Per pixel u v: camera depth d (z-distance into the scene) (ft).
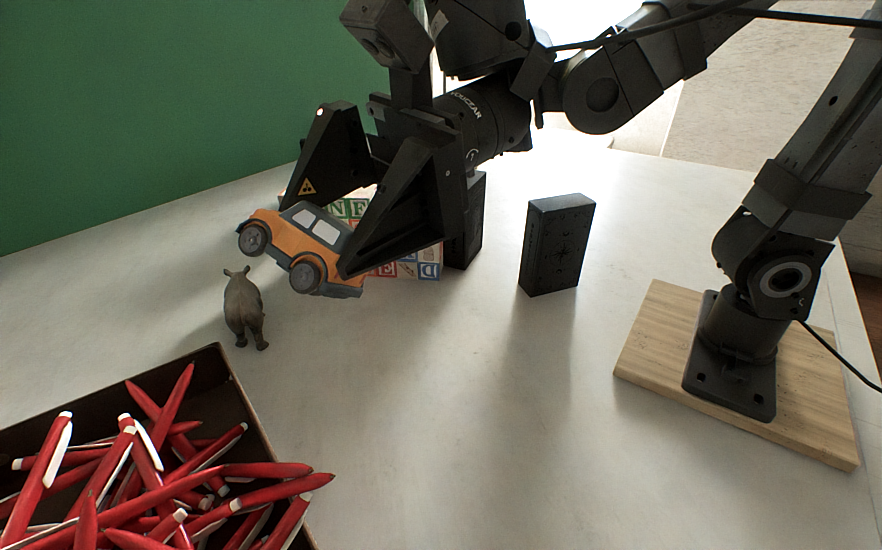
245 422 1.219
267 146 3.048
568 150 3.544
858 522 0.997
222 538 0.954
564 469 1.109
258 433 1.126
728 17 0.840
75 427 1.118
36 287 1.813
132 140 2.333
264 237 0.865
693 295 1.692
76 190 2.195
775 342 1.289
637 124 9.173
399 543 0.955
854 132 0.906
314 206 0.875
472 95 0.990
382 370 1.407
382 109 0.972
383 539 0.962
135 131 2.331
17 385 1.347
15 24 1.829
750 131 6.107
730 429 1.215
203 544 0.926
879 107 0.895
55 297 1.751
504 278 1.882
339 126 0.994
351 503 1.032
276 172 3.060
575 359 1.453
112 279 1.867
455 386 1.349
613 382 1.365
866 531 0.980
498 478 1.087
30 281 1.852
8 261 1.995
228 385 1.337
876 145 0.935
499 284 1.842
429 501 1.036
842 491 1.061
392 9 0.735
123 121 2.270
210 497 1.006
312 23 3.033
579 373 1.398
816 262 1.078
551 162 3.272
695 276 1.901
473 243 1.956
